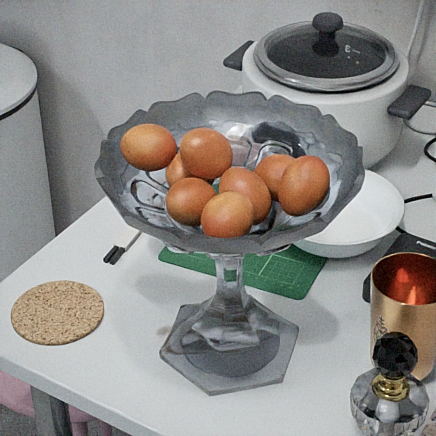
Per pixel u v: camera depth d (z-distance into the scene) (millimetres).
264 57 1267
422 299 1021
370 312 997
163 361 1046
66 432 1199
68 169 1991
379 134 1257
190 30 1651
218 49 1639
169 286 1141
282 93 1227
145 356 1052
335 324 1089
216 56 1649
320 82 1218
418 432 967
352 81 1220
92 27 1765
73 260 1180
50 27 1821
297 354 1053
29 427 1965
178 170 932
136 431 990
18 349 1062
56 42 1832
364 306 1112
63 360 1049
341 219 1220
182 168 932
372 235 1192
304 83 1222
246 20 1580
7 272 1855
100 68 1805
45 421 1177
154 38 1701
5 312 1109
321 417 983
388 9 1438
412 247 1153
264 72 1252
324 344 1065
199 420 982
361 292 1131
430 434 963
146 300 1123
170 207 898
